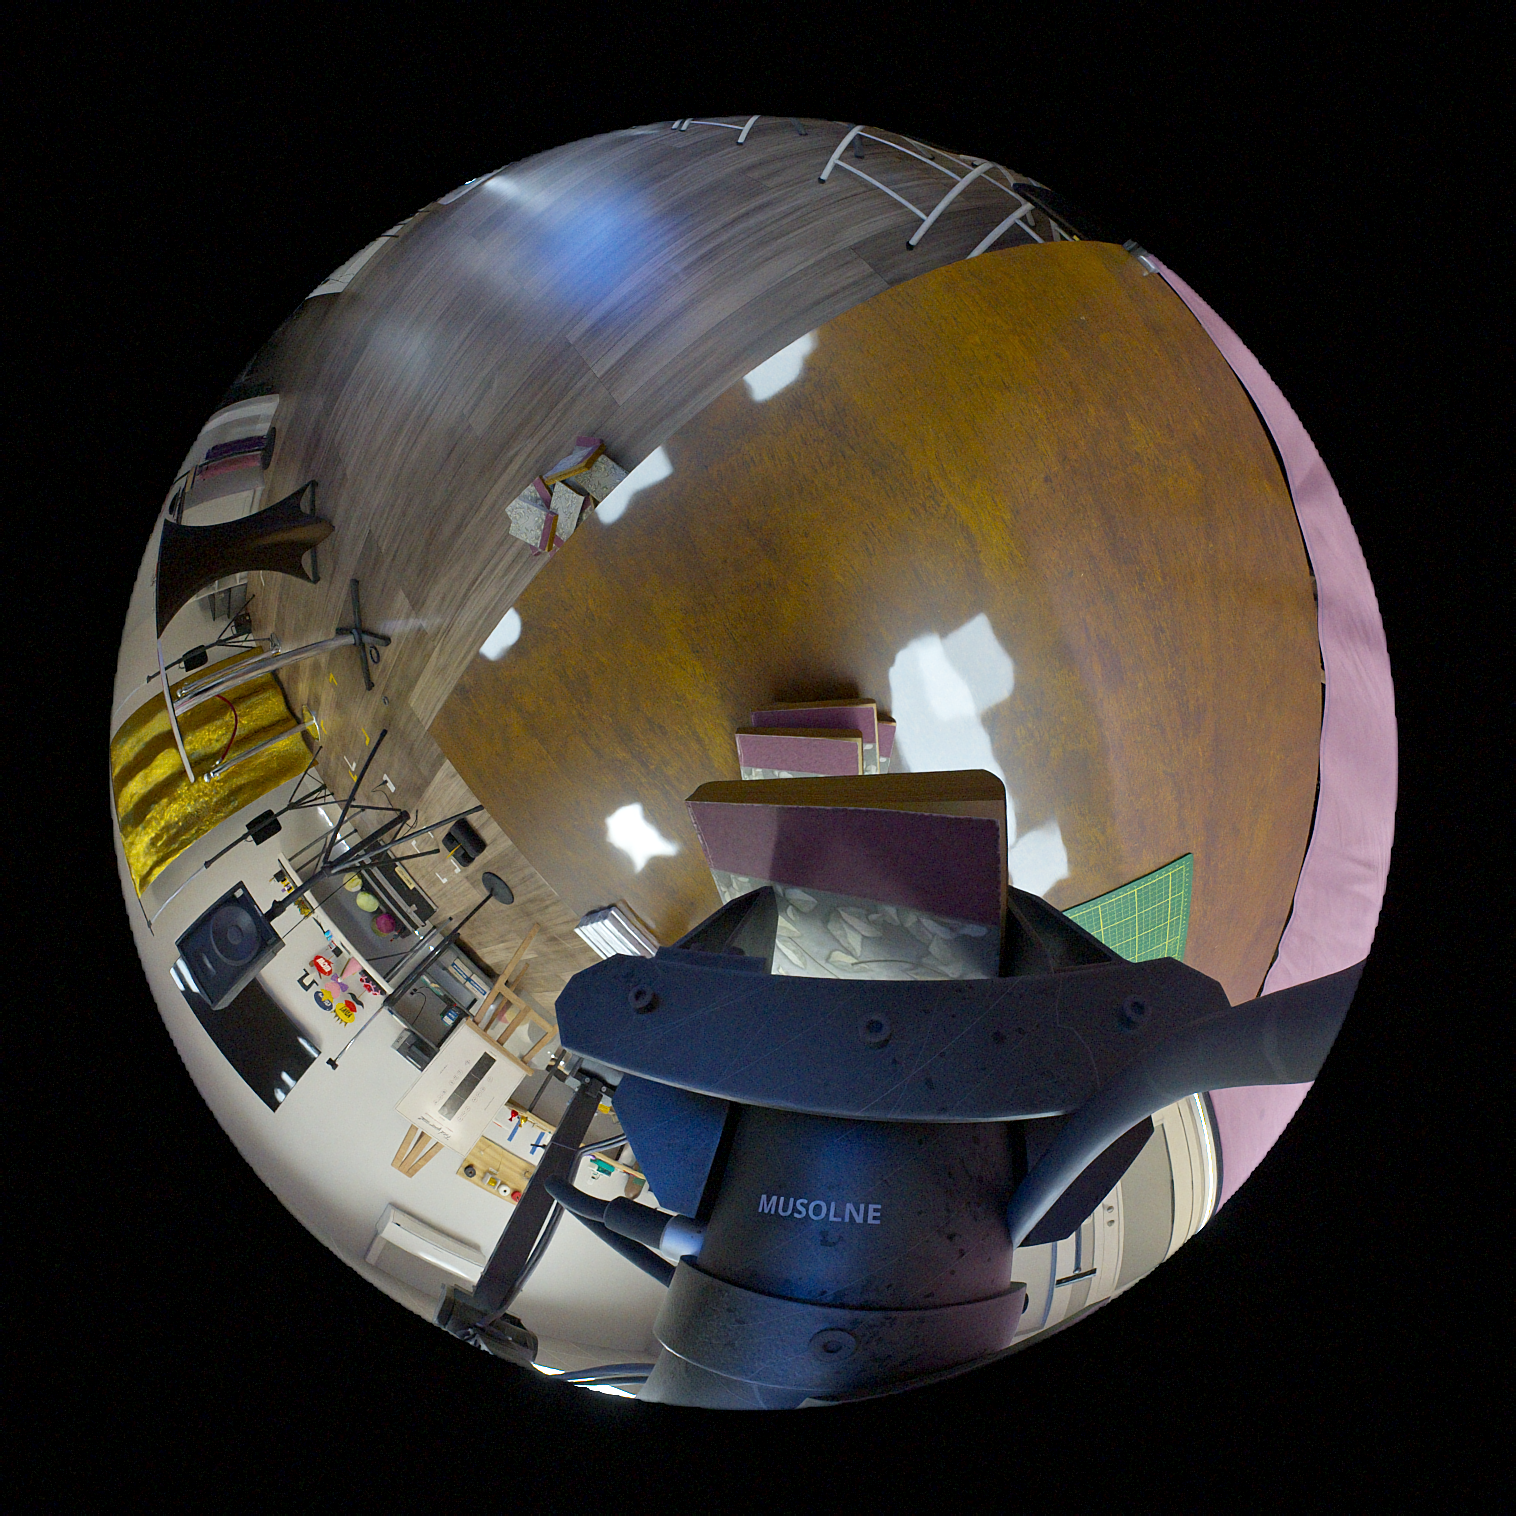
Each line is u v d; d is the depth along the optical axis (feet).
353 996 5.963
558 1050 10.043
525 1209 0.738
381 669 4.891
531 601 1.204
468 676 1.421
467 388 2.757
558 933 6.658
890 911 0.333
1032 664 0.932
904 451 0.787
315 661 5.423
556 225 1.653
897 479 0.823
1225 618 0.679
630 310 2.243
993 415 0.685
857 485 0.853
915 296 0.575
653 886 1.680
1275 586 0.551
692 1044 0.165
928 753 1.122
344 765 6.626
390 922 7.022
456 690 1.473
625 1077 0.238
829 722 1.001
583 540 1.072
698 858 1.532
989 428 0.704
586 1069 1.310
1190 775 0.901
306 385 2.650
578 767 1.477
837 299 1.963
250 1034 3.302
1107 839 1.079
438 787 5.707
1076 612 0.839
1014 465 0.729
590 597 1.152
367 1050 5.811
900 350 0.664
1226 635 0.696
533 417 2.859
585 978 0.212
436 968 8.396
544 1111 8.614
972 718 1.042
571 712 1.367
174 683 3.204
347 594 4.427
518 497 2.985
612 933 1.794
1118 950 1.251
